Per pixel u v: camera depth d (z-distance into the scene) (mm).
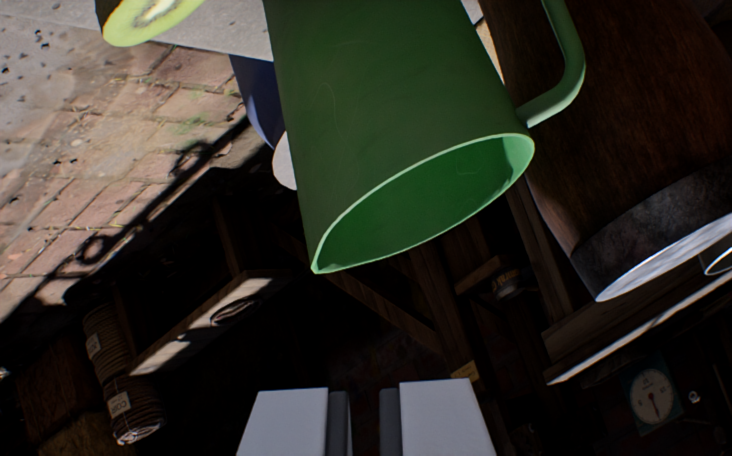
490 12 631
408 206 602
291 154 561
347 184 503
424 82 503
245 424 4491
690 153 560
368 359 4130
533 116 526
